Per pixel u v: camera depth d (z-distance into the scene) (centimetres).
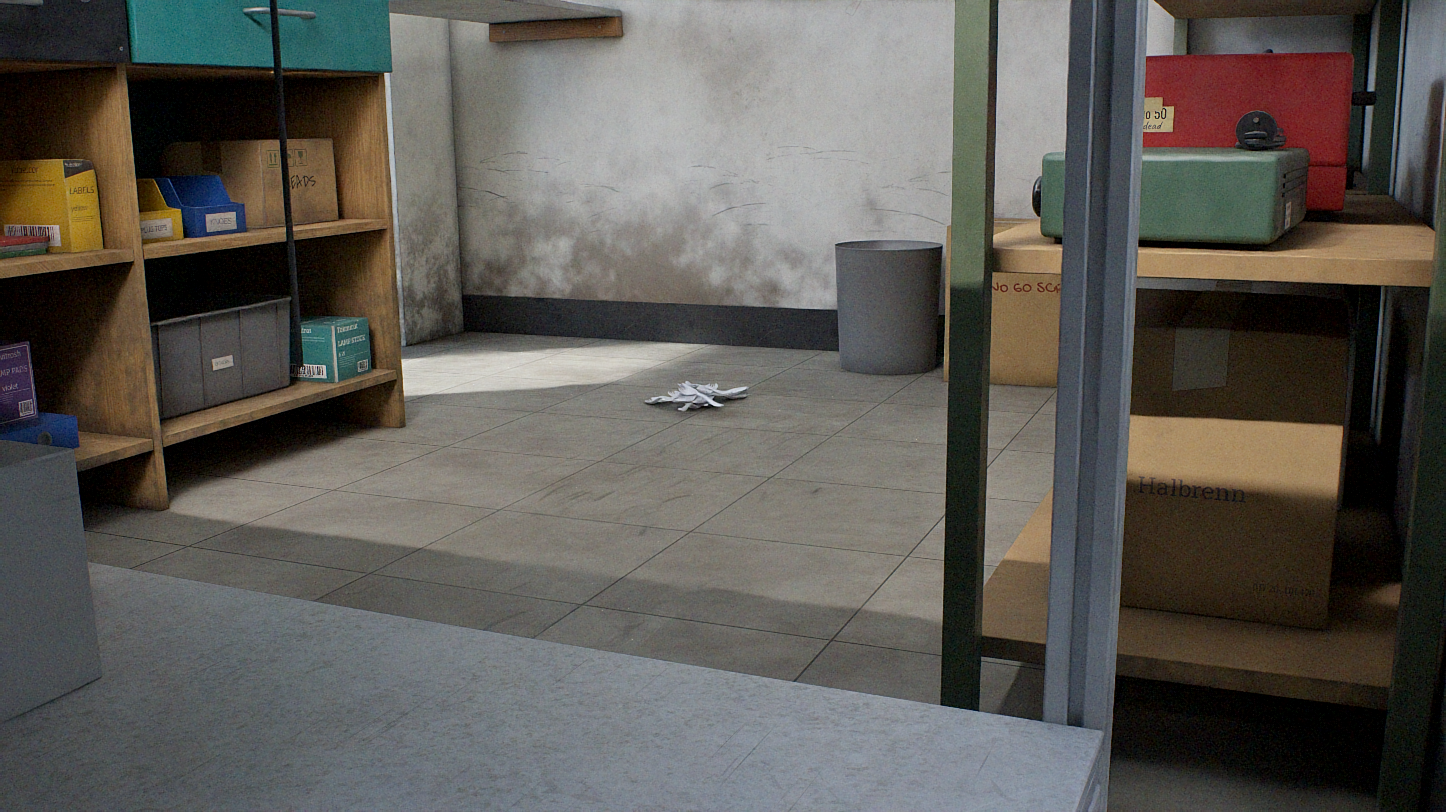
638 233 367.2
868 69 332.8
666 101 356.0
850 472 229.3
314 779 74.4
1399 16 188.7
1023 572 140.7
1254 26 296.0
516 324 388.7
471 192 385.7
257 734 80.0
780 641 154.6
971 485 117.5
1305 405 119.5
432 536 196.5
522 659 91.2
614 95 361.7
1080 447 76.8
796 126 343.2
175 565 184.4
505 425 269.5
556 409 284.2
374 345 266.8
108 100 198.2
